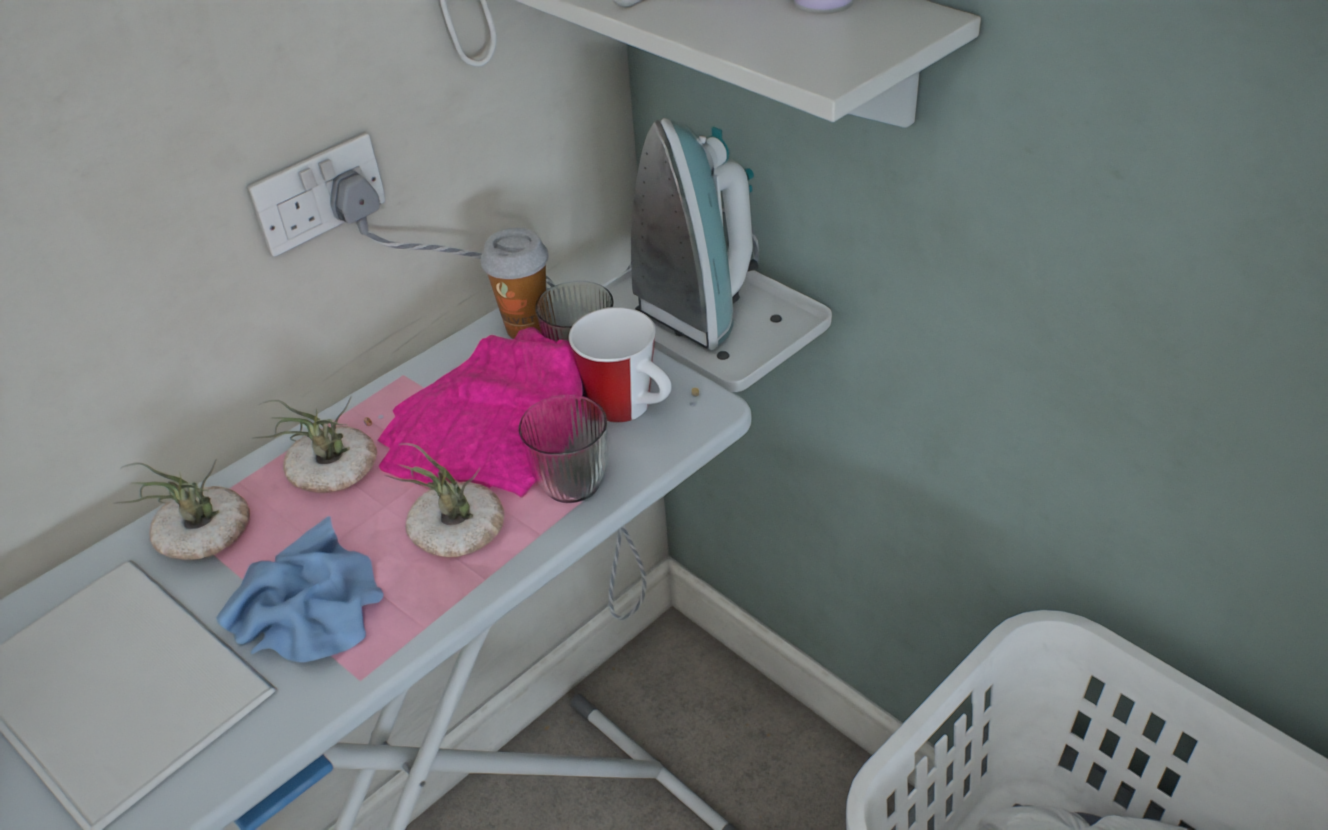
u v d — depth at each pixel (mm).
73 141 1049
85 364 1154
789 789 1903
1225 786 1249
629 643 2141
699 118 1455
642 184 1288
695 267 1297
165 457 1269
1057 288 1191
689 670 2089
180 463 1286
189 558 1127
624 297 1483
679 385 1307
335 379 1390
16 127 1010
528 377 1272
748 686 2056
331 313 1341
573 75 1442
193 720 1007
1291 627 1198
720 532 1954
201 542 1128
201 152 1141
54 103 1023
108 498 1241
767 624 2001
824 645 1898
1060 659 1334
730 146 1440
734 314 1443
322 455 1205
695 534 2021
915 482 1516
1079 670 1328
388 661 1047
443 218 1397
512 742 2000
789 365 1581
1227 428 1130
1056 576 1414
